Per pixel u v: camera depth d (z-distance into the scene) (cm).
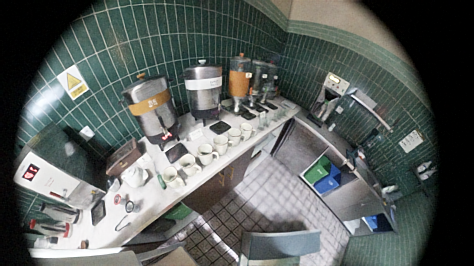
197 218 120.1
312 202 133.0
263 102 102.9
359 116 58.2
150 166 53.6
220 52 55.1
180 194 46.3
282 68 102.4
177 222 105.5
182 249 80.2
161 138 49.8
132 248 44.1
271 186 147.8
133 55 23.1
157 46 27.8
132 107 29.4
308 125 91.4
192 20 23.5
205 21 27.2
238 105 81.2
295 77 99.2
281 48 77.5
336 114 84.8
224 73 76.0
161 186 45.8
